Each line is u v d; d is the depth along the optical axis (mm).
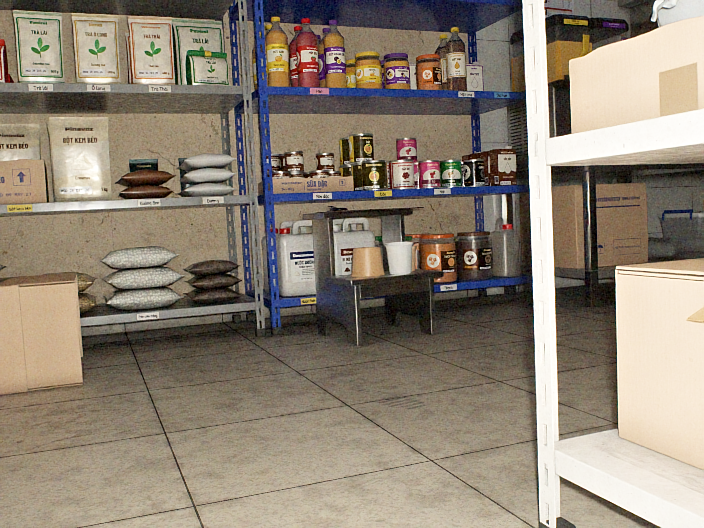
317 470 1151
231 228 2914
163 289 2466
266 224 2518
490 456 1174
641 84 709
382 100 2753
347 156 2896
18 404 1688
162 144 2817
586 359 1875
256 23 2465
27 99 2330
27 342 1811
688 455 747
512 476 1080
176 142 2837
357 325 2246
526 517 933
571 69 811
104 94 2325
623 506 716
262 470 1163
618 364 844
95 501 1060
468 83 3018
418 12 2896
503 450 1200
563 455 806
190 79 2446
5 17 2585
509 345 2127
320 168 2840
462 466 1135
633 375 820
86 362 2191
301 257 2613
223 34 2844
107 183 2341
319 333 2516
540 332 827
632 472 737
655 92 692
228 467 1185
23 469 1218
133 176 2376
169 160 2830
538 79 795
